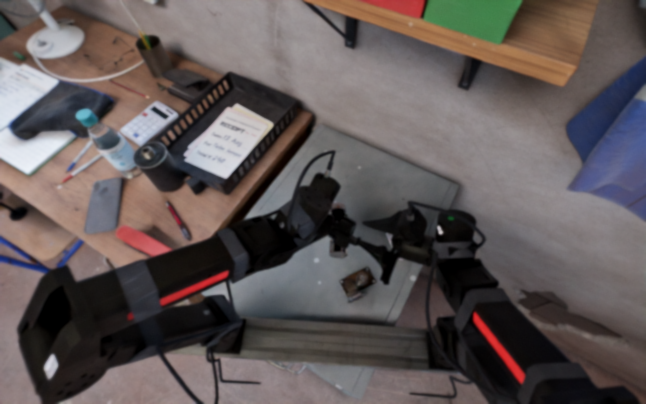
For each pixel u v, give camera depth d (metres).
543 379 0.330
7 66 1.130
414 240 0.558
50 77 1.084
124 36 1.212
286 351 0.671
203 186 0.859
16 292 1.488
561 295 1.073
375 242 0.827
